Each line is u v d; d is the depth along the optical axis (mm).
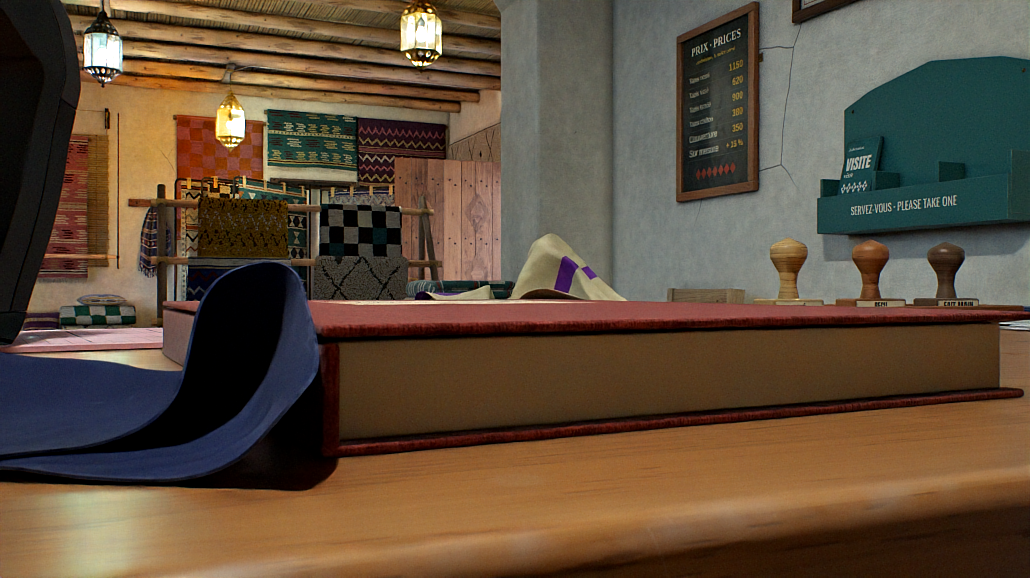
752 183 2432
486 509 135
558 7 3106
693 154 2708
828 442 193
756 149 2434
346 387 179
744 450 183
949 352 265
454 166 7874
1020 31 1724
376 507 136
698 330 222
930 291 1915
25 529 123
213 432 189
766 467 166
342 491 146
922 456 178
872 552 147
